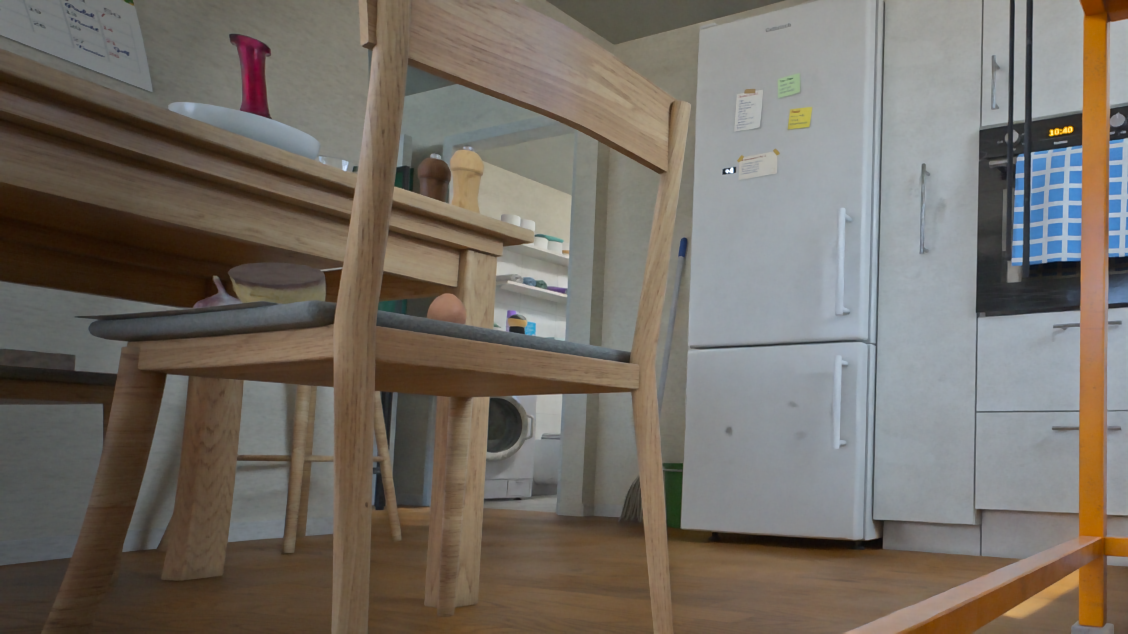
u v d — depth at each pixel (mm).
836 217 2369
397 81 800
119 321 960
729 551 2275
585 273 3597
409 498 4064
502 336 969
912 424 2316
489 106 4041
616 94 1017
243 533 2380
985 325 2245
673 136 1114
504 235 1433
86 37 2224
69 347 2129
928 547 2338
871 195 2398
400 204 1268
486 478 4464
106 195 1035
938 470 2273
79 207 1401
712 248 2551
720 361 2507
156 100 2293
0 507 2061
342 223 1242
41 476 2096
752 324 2467
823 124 2410
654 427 1108
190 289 1705
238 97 2428
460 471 1305
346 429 775
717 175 2563
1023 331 2198
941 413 2281
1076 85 2187
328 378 1020
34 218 1496
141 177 1059
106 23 2254
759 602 1478
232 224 1124
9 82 978
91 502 971
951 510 2248
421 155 4233
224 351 902
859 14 2385
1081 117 2153
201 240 1542
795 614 1370
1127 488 2054
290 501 2101
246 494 2396
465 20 858
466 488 1399
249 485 2402
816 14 2449
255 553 2093
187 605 1419
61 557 2114
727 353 2498
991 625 1307
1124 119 2083
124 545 2186
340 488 767
